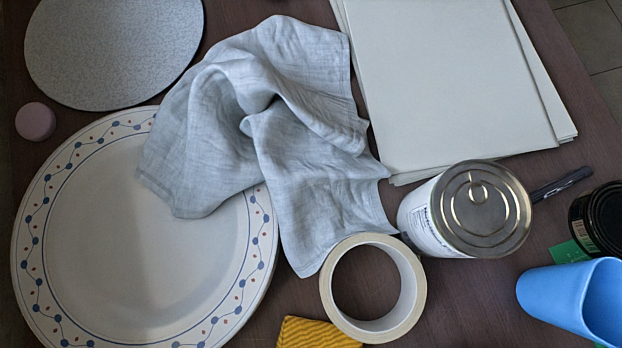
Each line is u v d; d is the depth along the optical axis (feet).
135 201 1.115
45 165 1.100
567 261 1.100
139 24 1.344
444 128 1.189
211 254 1.068
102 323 0.993
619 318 0.864
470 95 1.220
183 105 1.110
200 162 0.983
